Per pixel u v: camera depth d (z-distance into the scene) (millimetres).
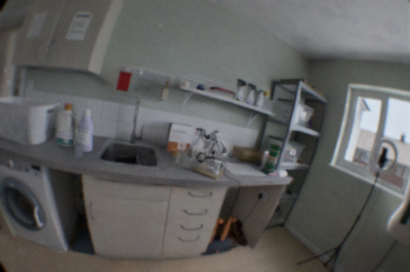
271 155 1255
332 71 1561
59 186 814
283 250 1436
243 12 1304
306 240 1524
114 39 1020
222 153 946
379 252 647
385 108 990
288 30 1365
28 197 519
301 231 1650
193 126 1468
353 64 1270
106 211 775
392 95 894
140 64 1165
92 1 637
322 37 1204
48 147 662
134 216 851
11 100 556
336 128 1505
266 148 1887
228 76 1479
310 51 1609
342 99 1443
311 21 1044
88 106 1074
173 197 919
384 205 805
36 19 462
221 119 1563
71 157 682
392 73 808
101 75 1062
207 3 1205
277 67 1671
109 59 1053
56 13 539
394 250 494
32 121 558
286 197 1736
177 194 924
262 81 1637
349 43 1035
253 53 1515
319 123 1735
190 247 1086
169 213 936
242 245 1464
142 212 865
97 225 767
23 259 361
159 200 889
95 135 1151
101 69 1049
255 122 1728
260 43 1516
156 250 977
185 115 1415
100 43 836
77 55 724
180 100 1371
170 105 1349
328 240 1269
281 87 1728
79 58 737
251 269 1153
